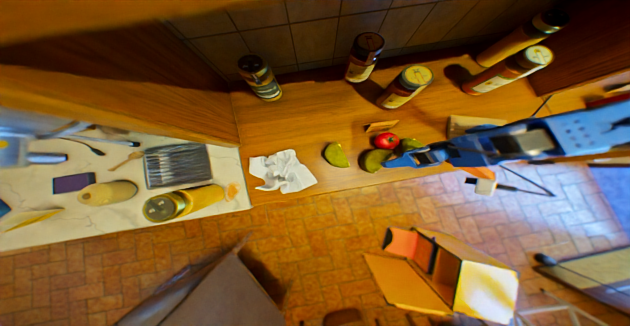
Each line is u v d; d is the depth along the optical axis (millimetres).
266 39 277
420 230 1113
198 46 268
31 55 99
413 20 290
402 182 1219
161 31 215
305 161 350
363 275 1120
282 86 378
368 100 371
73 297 1109
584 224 1164
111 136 361
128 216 334
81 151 356
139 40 177
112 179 346
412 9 266
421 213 1183
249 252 1147
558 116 127
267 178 321
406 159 234
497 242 1148
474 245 1146
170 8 65
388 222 1174
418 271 989
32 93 93
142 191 342
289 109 369
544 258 1088
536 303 1087
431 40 354
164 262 1140
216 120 284
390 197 1202
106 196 288
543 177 1219
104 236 1170
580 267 1041
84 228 330
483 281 747
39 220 324
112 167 339
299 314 1085
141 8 63
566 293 1095
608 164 1142
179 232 1172
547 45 334
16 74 91
